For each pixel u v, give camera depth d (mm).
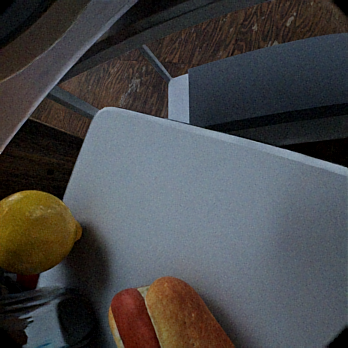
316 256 95
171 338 77
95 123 186
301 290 95
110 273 149
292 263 99
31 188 544
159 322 79
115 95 1492
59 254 133
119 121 172
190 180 133
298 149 892
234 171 122
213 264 117
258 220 111
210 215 123
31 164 525
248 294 106
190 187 132
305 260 97
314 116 668
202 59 1206
